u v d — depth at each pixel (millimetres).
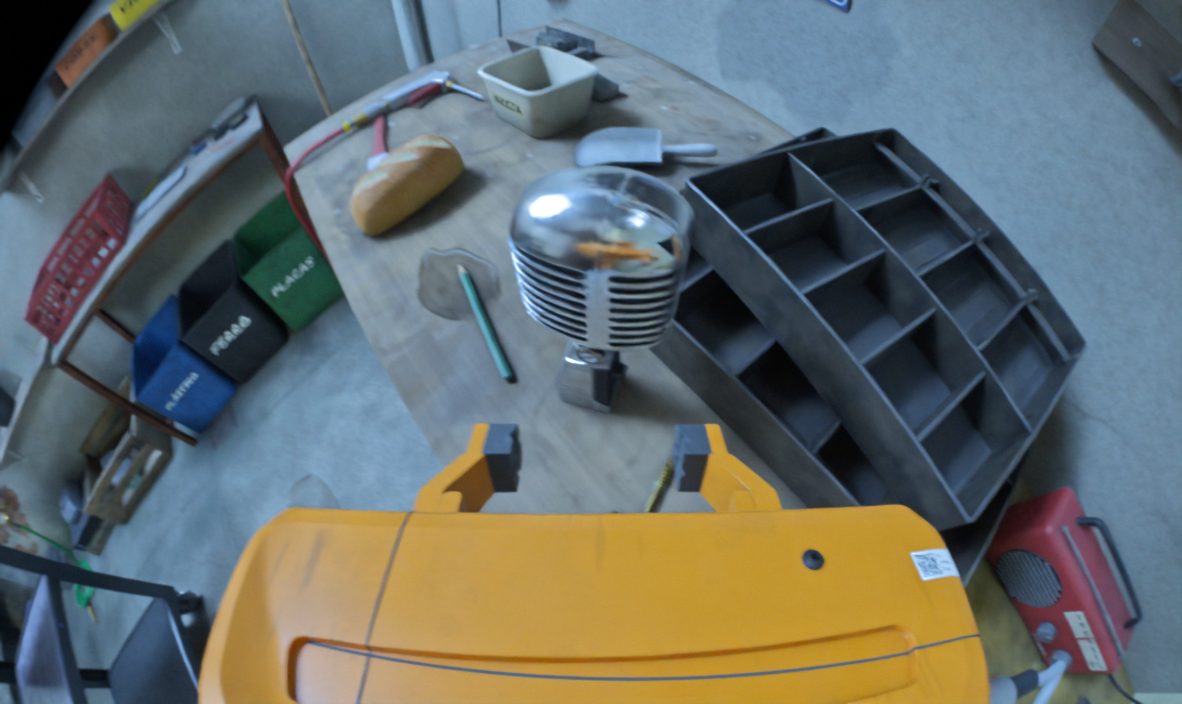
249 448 1077
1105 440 358
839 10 289
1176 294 202
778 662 88
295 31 558
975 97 263
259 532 87
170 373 808
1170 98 95
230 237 955
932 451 282
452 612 85
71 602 685
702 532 108
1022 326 334
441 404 315
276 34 538
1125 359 290
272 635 70
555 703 77
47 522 570
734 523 112
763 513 116
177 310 830
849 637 93
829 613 95
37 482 481
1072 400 378
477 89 449
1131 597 295
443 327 334
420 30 864
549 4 541
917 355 304
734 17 378
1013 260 310
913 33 257
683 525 109
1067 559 331
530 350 335
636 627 89
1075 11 117
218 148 554
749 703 81
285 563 83
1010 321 333
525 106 369
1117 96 145
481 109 432
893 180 370
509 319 342
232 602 69
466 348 331
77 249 375
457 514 104
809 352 271
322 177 383
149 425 906
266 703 58
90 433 725
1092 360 329
